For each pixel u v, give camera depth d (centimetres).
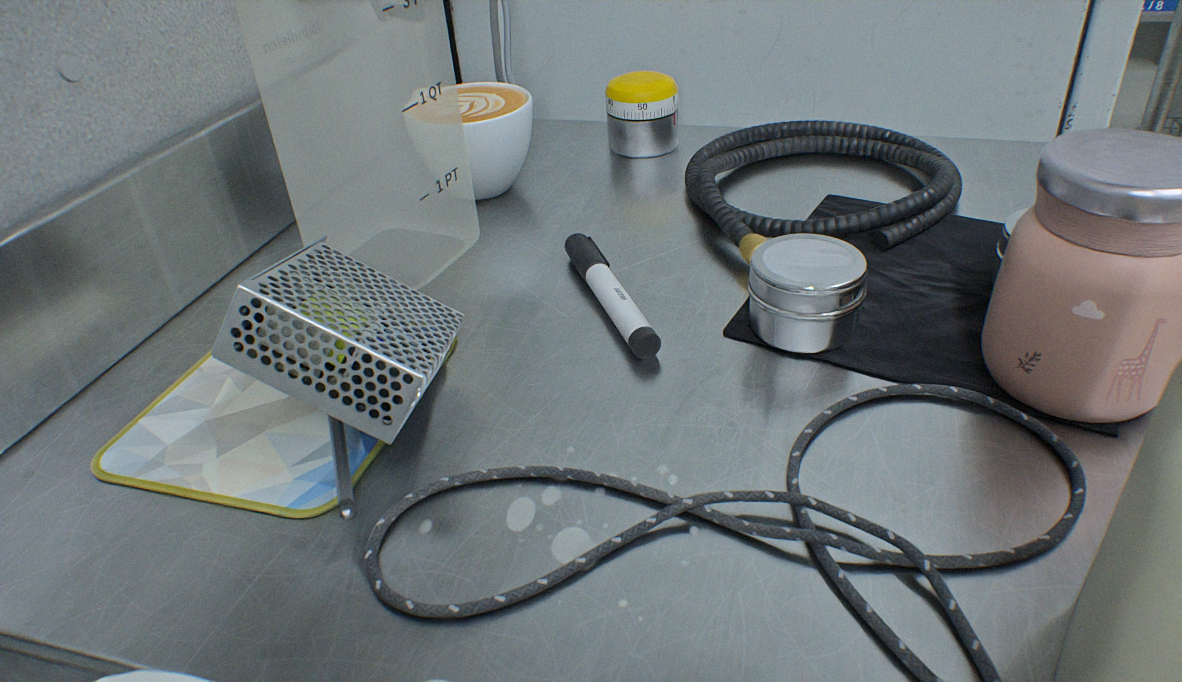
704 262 55.7
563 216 62.7
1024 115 74.7
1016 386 40.9
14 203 43.8
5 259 42.0
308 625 33.1
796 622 32.0
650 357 47.0
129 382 47.9
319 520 37.9
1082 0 68.5
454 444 41.8
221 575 35.5
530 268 56.4
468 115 62.0
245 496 39.1
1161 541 21.3
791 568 34.2
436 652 31.8
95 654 32.5
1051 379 39.2
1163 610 21.7
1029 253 38.5
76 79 46.3
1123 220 34.6
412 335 39.8
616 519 37.0
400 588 34.4
